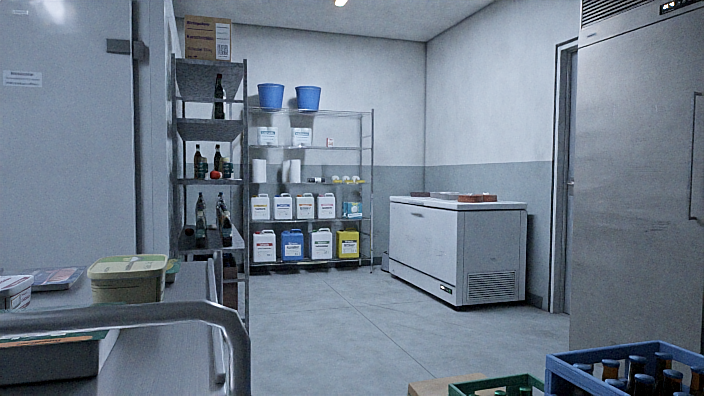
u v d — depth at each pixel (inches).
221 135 150.18
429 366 105.08
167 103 110.59
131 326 18.92
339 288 177.95
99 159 99.48
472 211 147.44
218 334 26.20
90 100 98.38
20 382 20.72
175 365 23.07
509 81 165.71
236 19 195.23
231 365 20.22
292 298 163.00
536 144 152.70
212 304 19.95
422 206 169.52
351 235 206.83
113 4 98.69
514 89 163.11
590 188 93.75
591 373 98.93
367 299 162.21
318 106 200.95
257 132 195.26
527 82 156.56
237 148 202.93
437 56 216.01
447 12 185.59
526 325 134.61
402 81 224.05
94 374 21.61
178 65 116.22
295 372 101.48
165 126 106.39
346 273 205.61
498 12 171.36
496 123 173.32
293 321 137.16
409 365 105.58
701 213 72.92
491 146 176.48
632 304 84.86
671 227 77.62
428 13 186.84
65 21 96.25
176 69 120.61
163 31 105.20
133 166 101.78
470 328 131.67
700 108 72.88
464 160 194.79
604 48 90.09
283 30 206.06
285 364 105.77
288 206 198.86
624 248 86.33
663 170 78.85
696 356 37.19
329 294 168.81
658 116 79.60
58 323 17.99
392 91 222.81
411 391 63.49
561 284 146.27
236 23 200.01
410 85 225.39
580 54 95.81
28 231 96.30
